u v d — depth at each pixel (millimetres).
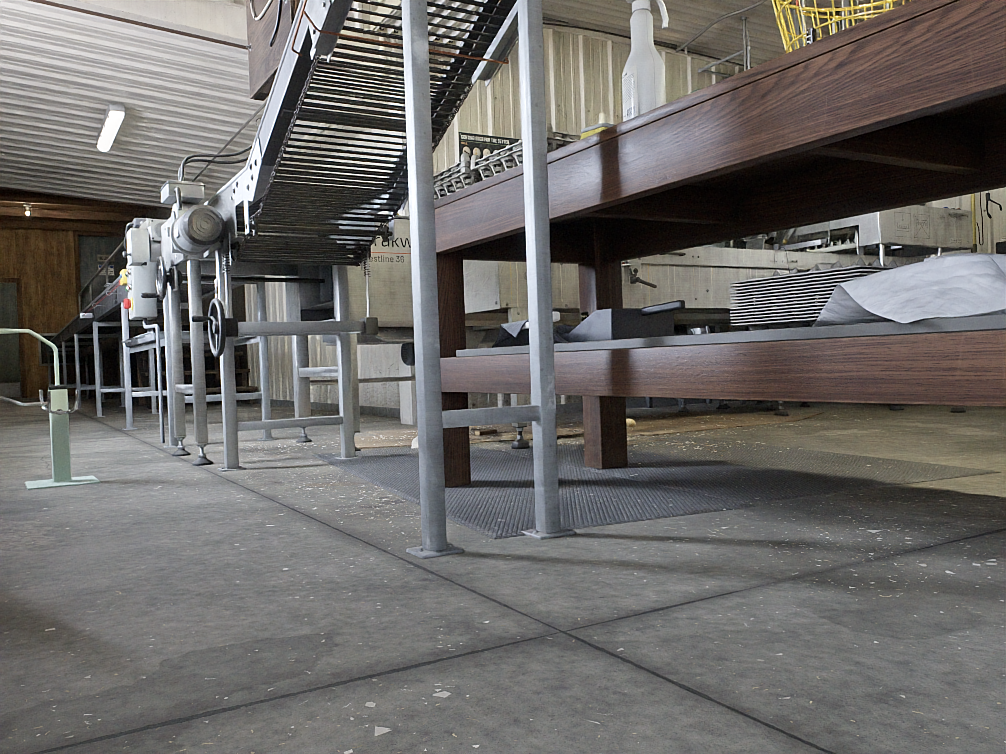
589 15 5186
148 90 5178
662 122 1440
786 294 1597
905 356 1074
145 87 5120
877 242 4050
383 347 5699
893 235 4086
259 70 2925
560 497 2034
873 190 1774
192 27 4190
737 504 1855
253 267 3618
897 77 1063
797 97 1196
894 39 1064
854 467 2373
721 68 6016
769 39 5662
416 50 1474
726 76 5983
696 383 1401
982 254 1178
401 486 2315
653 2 5045
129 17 4092
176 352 3439
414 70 1472
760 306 1646
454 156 4947
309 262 2827
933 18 1019
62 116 5720
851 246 4332
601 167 1591
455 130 4942
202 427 3072
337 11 1843
